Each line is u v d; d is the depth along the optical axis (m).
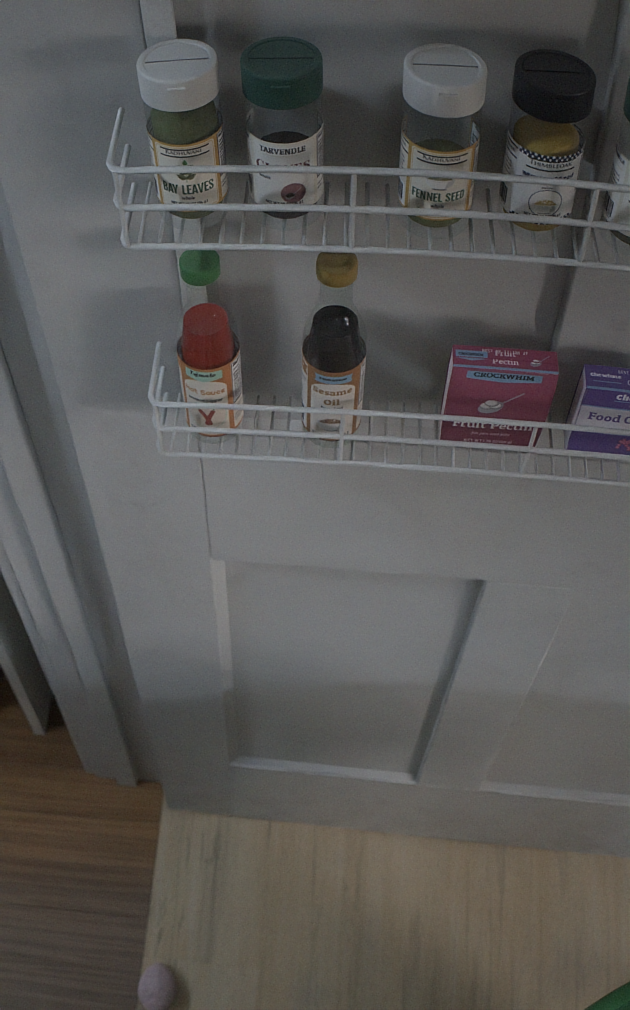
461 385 0.703
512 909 1.594
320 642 1.190
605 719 1.204
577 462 0.801
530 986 1.539
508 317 0.701
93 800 1.837
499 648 1.092
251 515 0.977
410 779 1.480
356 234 0.671
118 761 1.733
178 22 0.556
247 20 0.545
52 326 0.803
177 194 0.601
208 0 0.539
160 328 0.781
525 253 0.645
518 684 1.153
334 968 1.624
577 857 1.602
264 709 1.383
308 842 1.719
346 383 0.715
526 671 1.123
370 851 1.689
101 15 0.551
